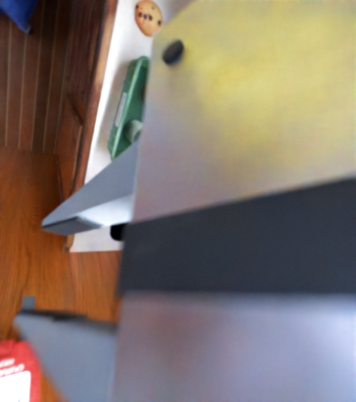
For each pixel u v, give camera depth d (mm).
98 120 559
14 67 1128
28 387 356
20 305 515
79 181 572
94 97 496
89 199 96
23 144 1303
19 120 1241
